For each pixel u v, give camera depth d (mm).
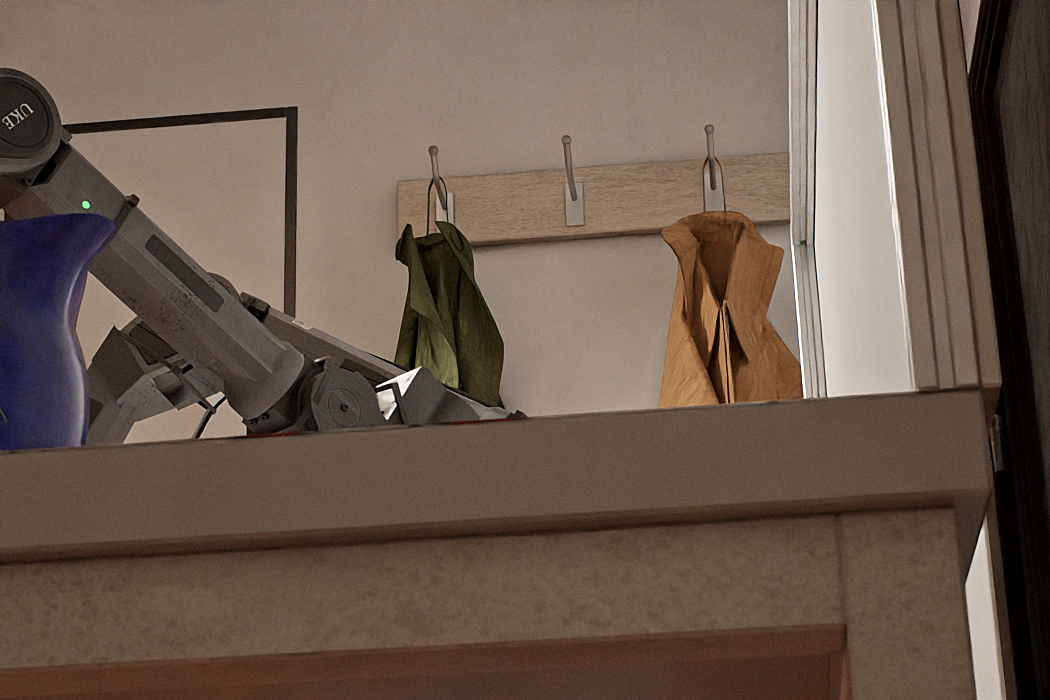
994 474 1610
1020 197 1440
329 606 657
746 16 2720
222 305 1329
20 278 812
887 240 1006
